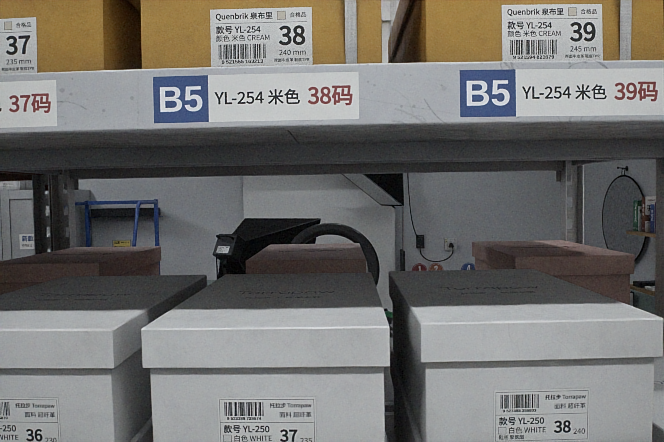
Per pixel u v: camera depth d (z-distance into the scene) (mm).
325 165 1239
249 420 448
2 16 438
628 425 453
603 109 398
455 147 796
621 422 453
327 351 440
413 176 4035
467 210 4038
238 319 472
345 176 3762
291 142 775
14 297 593
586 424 453
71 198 1256
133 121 404
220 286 652
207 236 4076
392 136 719
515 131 680
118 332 453
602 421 453
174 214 4074
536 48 433
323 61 434
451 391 454
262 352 441
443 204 4039
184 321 467
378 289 3986
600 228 3752
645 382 451
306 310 506
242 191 4059
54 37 438
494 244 1138
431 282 656
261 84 401
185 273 4090
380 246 3973
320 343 440
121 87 404
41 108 405
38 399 449
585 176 3974
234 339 442
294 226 2928
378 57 433
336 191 3962
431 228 4048
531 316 463
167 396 449
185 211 4071
